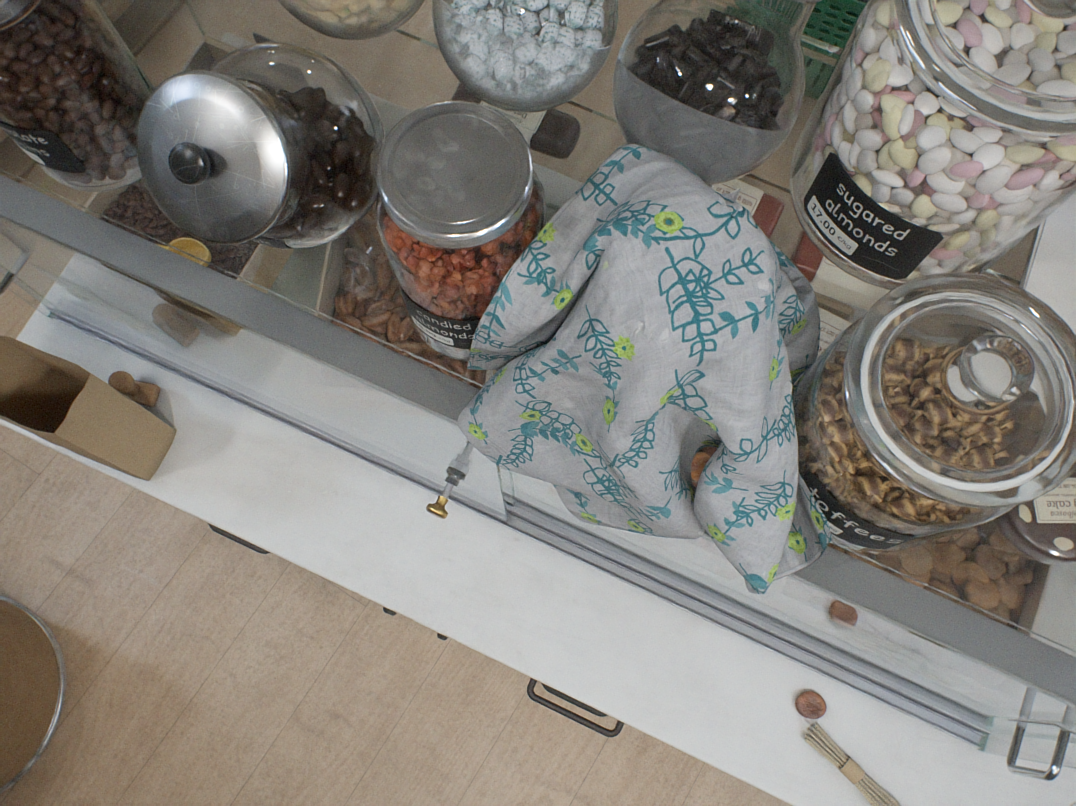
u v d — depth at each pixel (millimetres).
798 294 696
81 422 957
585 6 734
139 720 1839
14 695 1682
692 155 711
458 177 531
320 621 1901
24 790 1799
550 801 1810
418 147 537
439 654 1887
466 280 577
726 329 504
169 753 1822
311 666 1875
